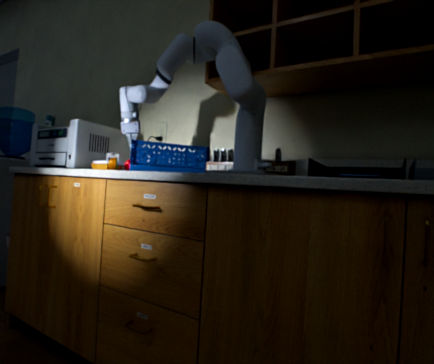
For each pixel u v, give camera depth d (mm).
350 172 1110
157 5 1842
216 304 906
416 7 936
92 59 2153
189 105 1657
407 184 646
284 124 1364
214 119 1565
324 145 1266
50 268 1379
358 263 711
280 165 1061
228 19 1391
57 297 1337
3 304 1883
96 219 1224
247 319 850
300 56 1337
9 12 2953
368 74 1061
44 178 1452
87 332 1213
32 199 1500
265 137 1409
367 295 696
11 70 3844
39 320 1404
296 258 789
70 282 1292
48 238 1404
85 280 1238
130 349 1081
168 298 1003
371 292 692
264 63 1427
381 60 943
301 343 767
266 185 819
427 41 1084
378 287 685
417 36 1102
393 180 661
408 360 643
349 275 719
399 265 666
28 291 1470
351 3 1235
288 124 1355
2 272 2123
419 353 634
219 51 963
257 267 845
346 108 1228
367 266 700
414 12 963
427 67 967
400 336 656
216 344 897
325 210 759
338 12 1000
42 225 1436
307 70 1065
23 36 2749
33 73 2596
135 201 1113
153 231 1057
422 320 636
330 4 1280
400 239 669
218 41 1037
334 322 729
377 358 675
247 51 1335
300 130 1324
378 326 679
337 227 741
